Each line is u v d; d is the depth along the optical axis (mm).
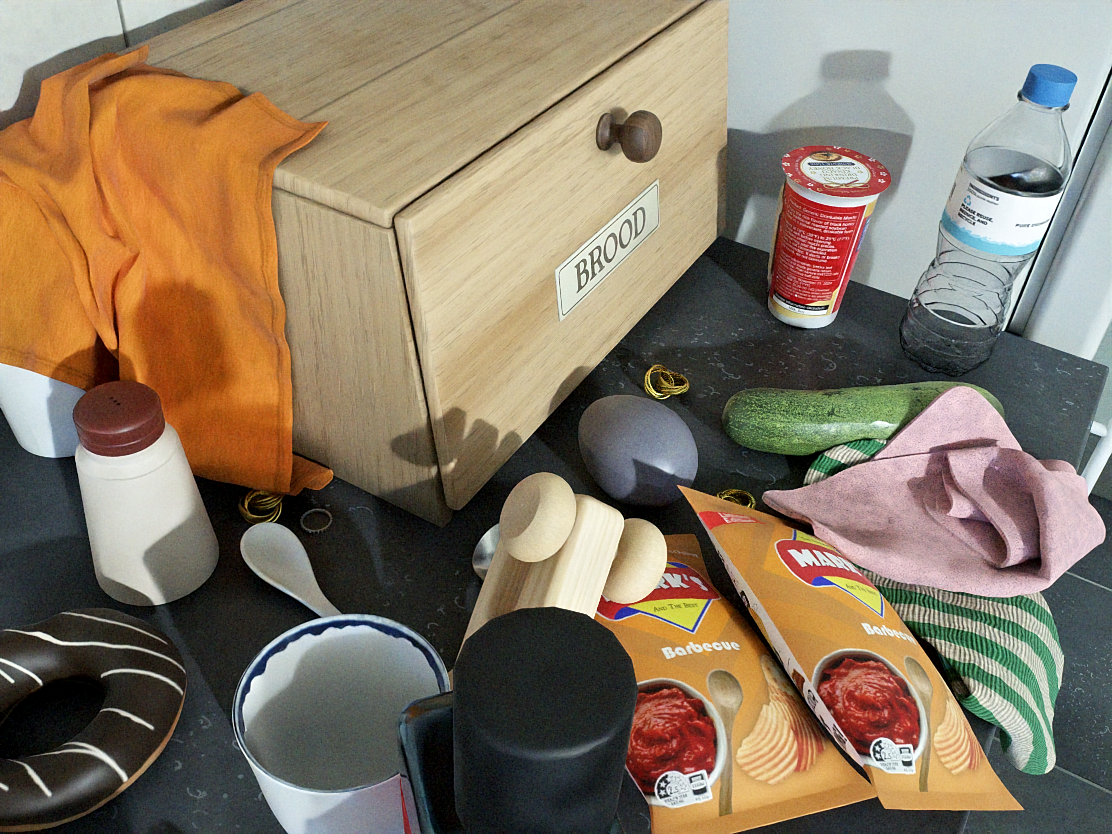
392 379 544
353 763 469
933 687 477
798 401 634
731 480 637
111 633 487
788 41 767
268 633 536
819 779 455
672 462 577
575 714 239
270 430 607
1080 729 1600
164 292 577
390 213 483
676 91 682
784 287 746
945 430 629
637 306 712
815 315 750
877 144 775
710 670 469
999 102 717
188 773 476
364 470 602
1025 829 1473
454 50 618
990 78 711
